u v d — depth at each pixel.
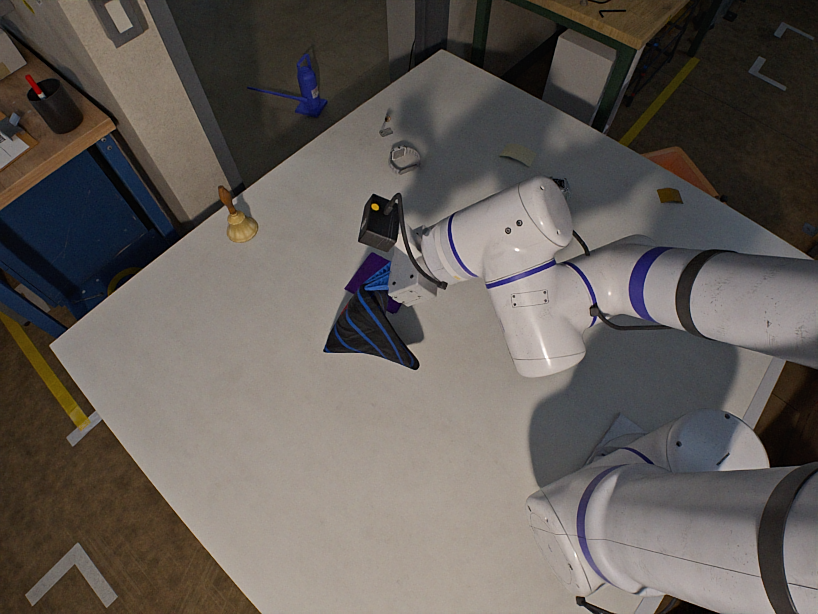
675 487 0.436
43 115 1.003
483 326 1.054
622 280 0.590
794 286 0.380
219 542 0.847
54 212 1.464
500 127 1.354
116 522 1.519
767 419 1.544
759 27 2.899
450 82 1.452
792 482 0.299
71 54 0.998
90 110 1.092
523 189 0.572
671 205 1.217
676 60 2.686
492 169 1.276
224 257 1.146
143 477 1.591
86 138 1.061
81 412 1.698
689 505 0.393
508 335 0.628
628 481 0.544
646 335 1.041
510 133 1.342
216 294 1.097
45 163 1.016
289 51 2.716
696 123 2.420
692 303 0.483
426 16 1.775
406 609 0.796
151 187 1.482
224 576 1.447
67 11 0.815
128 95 1.016
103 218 1.627
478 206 0.619
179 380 0.998
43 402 1.716
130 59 0.970
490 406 0.969
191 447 0.930
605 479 0.565
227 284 1.110
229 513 0.872
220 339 1.043
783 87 2.591
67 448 1.635
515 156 1.282
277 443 0.935
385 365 1.012
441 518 0.868
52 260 1.556
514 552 0.839
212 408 0.969
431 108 1.394
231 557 0.835
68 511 1.531
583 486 0.608
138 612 1.390
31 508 1.532
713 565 0.341
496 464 0.914
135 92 1.025
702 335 0.499
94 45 0.893
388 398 0.978
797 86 2.604
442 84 1.447
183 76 1.085
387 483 0.899
